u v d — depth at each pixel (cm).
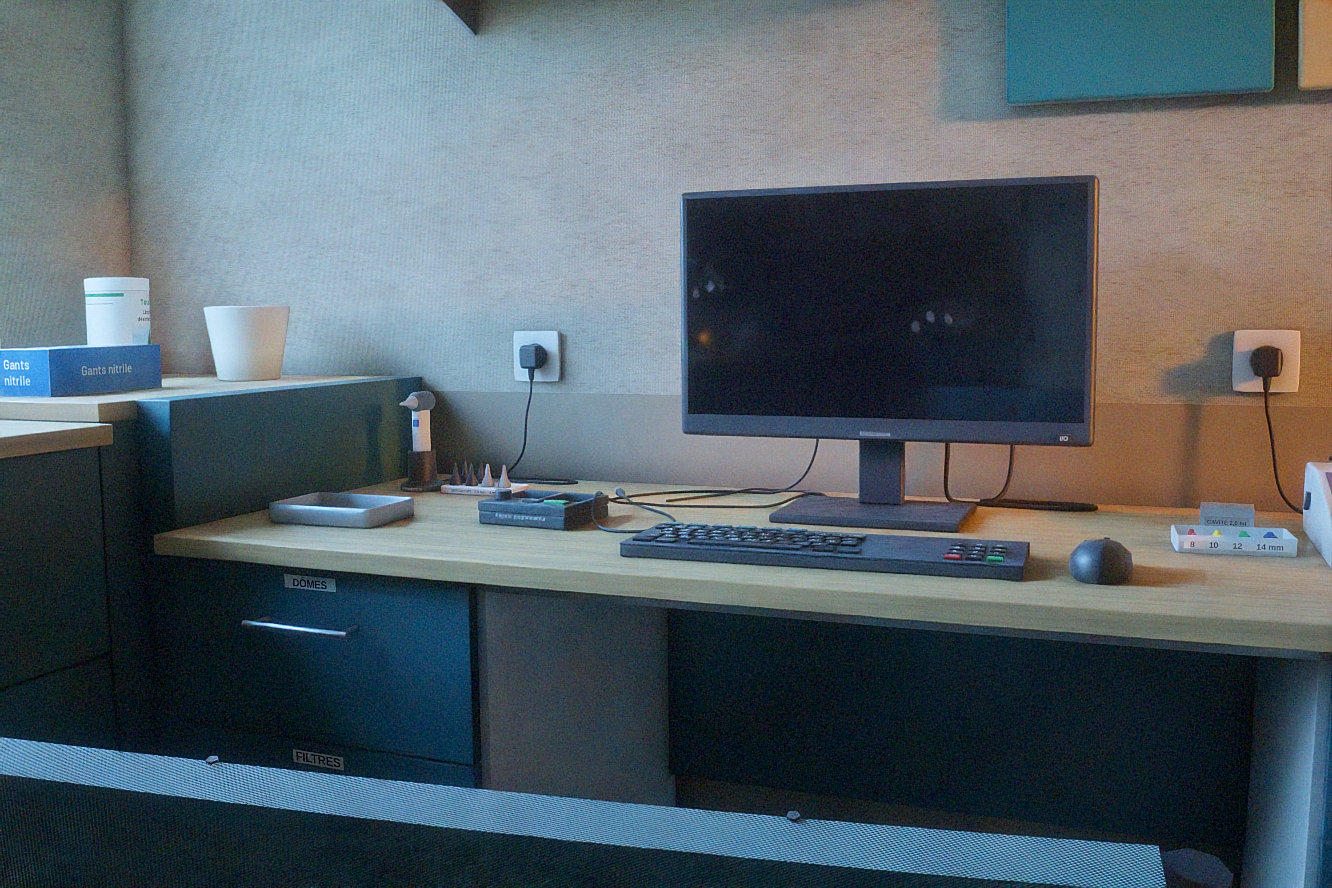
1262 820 140.4
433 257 201.9
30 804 44.8
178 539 146.2
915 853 37.3
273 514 156.0
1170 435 161.7
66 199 212.4
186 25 217.1
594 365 192.7
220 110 215.9
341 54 205.1
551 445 196.9
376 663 139.2
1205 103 156.1
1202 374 159.4
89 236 217.6
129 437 151.4
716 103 181.1
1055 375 145.9
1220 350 158.3
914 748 174.7
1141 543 136.5
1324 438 154.5
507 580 129.3
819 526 150.1
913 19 169.1
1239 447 158.5
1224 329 157.9
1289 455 156.3
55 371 159.3
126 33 222.6
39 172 206.7
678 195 184.7
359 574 138.9
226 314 191.1
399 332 205.8
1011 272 146.7
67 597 142.0
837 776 179.5
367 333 208.3
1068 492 167.4
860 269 153.6
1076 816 166.9
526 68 192.3
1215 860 37.0
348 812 41.3
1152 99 158.5
